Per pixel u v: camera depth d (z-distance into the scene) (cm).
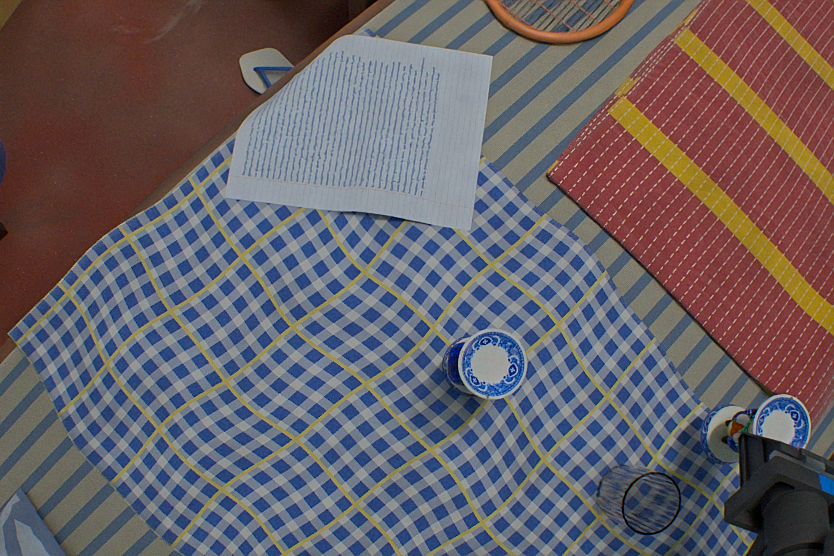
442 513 72.8
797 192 80.7
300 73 79.3
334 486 72.5
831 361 75.2
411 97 78.0
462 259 76.9
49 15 131.3
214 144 84.6
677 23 83.6
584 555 73.1
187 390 72.8
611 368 76.3
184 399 72.6
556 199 78.7
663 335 77.4
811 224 80.3
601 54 81.9
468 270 76.8
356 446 73.3
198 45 132.3
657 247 78.2
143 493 70.7
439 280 76.4
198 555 70.2
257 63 130.9
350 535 71.8
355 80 79.0
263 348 74.1
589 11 82.8
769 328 77.8
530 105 80.2
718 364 77.3
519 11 82.0
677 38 82.3
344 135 78.0
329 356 74.4
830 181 81.5
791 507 45.6
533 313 76.6
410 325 75.5
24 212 124.9
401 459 73.4
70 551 69.0
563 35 80.3
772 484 46.7
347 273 75.9
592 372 76.1
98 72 130.1
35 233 124.5
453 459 73.8
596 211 78.3
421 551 72.0
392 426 73.8
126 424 71.7
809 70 83.8
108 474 70.7
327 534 71.6
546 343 76.2
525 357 62.9
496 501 73.4
